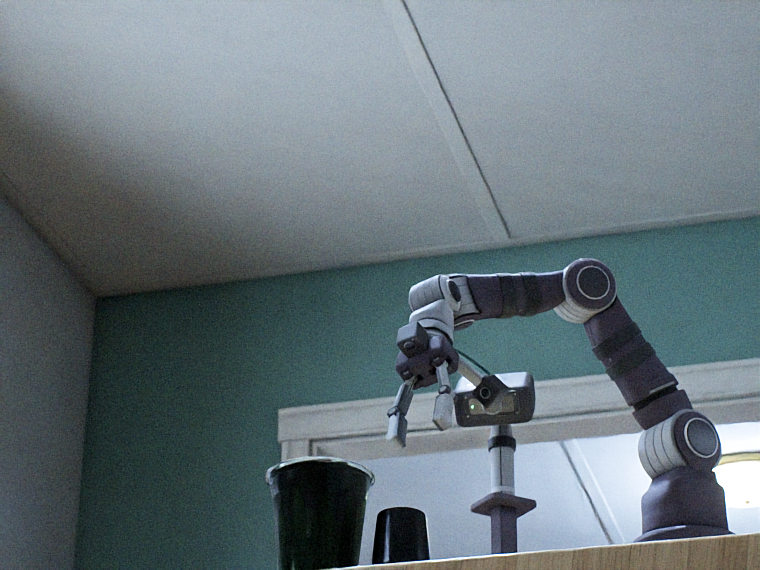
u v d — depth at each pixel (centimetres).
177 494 470.8
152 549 465.9
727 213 460.8
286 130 429.5
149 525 469.1
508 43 398.7
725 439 585.8
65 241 476.2
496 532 225.8
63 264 485.1
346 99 418.0
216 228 469.8
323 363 476.2
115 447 481.4
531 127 427.7
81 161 442.0
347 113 423.1
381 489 624.7
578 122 425.8
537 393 455.3
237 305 490.4
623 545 150.0
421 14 389.7
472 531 659.3
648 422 199.6
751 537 147.5
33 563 448.0
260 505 463.4
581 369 456.7
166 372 487.2
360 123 426.7
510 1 385.6
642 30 394.3
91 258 484.1
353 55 403.0
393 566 154.3
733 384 443.0
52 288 476.8
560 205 458.7
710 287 457.2
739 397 442.9
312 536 164.5
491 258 476.7
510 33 395.5
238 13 389.8
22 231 463.6
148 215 464.3
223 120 425.9
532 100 417.9
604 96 416.3
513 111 421.9
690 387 445.5
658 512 192.9
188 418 479.5
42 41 399.1
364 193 454.2
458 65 406.0
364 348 475.0
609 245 469.5
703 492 192.8
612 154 437.8
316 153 438.2
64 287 484.0
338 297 483.5
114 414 485.8
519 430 457.3
